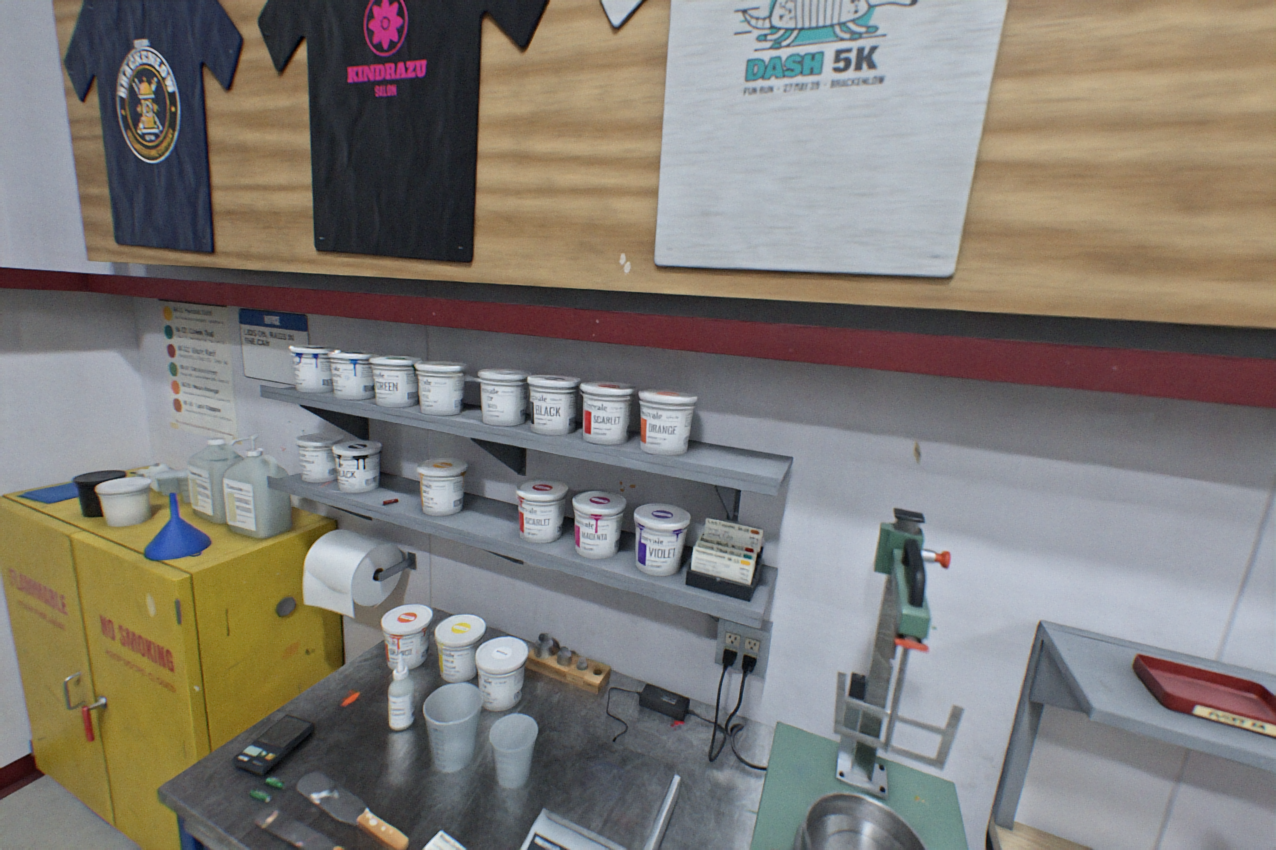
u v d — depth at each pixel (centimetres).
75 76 159.6
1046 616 102.0
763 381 116.0
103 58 152.9
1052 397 96.1
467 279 116.5
